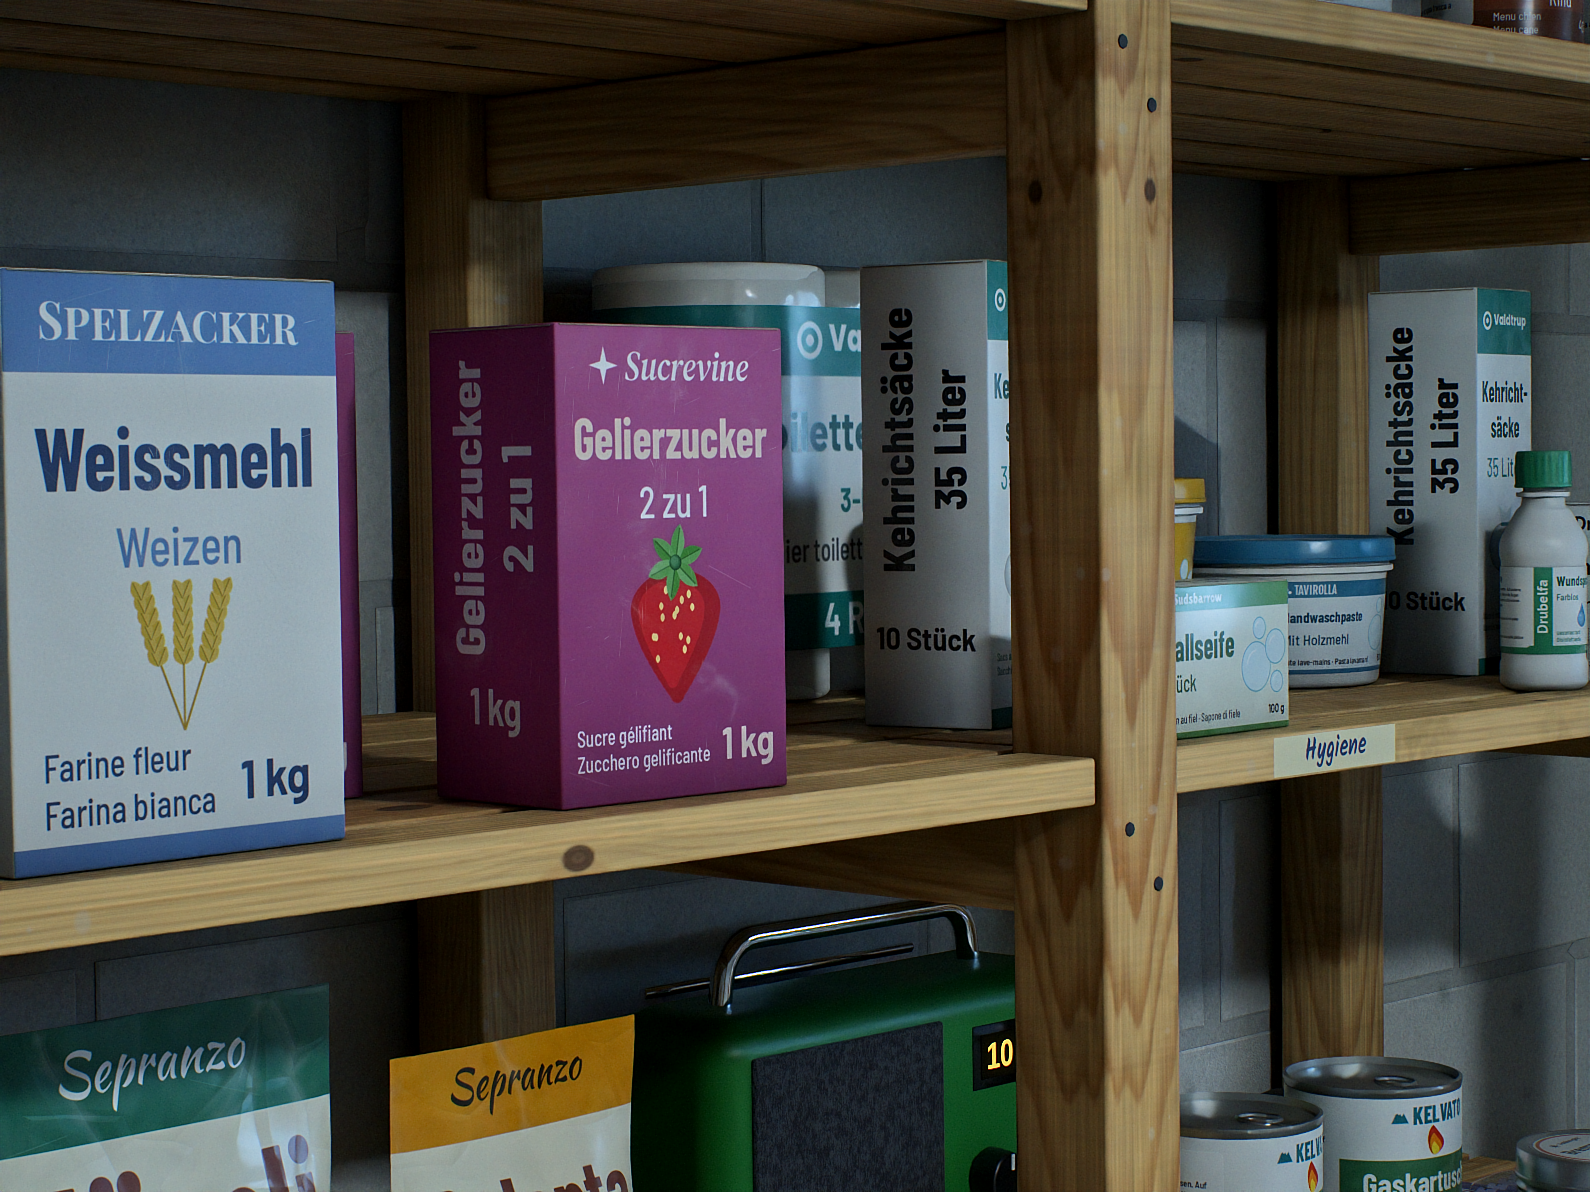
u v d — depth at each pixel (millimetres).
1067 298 1187
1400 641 1604
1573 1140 1593
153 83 1366
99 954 1357
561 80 1364
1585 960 2235
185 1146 1079
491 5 1138
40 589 875
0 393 865
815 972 1673
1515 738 1394
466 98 1417
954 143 1235
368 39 1224
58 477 878
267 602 932
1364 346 1922
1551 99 1496
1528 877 2178
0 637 870
